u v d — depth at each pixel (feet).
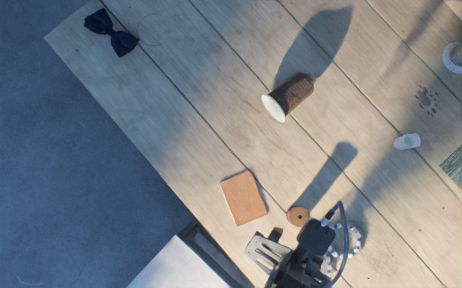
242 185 3.331
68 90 6.268
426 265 3.314
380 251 3.305
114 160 6.169
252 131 3.390
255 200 3.319
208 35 3.469
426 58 3.474
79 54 3.438
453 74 3.463
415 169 3.377
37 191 6.107
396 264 3.296
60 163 6.153
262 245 2.604
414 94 3.440
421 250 3.310
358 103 3.427
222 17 3.487
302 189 3.347
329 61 3.460
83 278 5.987
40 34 6.352
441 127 3.415
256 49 3.463
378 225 3.326
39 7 6.396
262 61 3.453
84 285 5.978
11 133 6.190
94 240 6.045
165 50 3.451
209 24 3.480
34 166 6.144
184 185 3.339
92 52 3.441
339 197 3.345
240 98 3.417
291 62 3.455
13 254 6.009
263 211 3.311
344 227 2.326
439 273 3.294
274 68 3.448
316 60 3.460
